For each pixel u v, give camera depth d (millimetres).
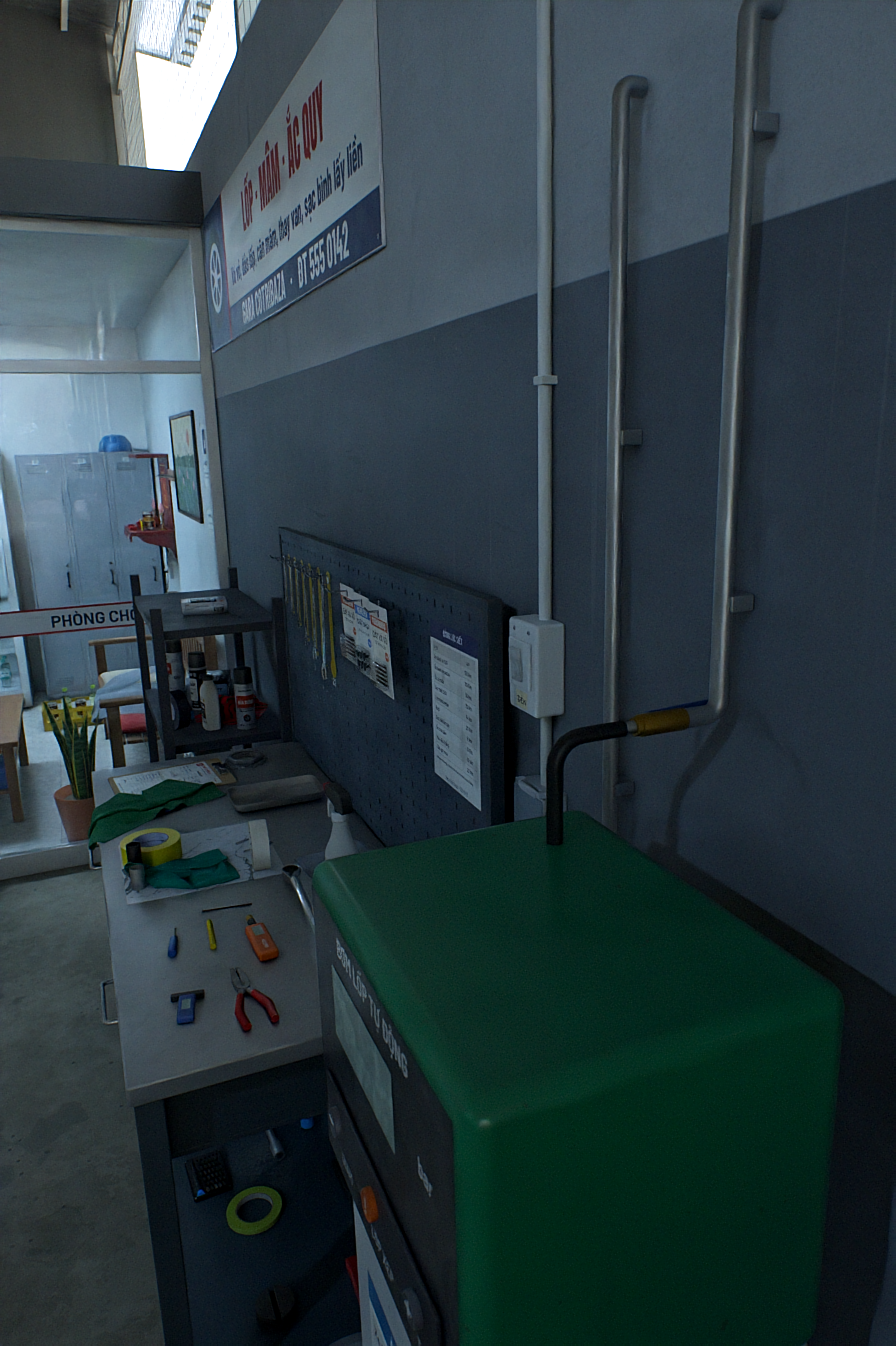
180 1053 1431
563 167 1193
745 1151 669
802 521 879
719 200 932
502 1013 659
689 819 1106
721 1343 706
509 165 1324
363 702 2134
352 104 1879
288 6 2248
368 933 775
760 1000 667
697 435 1008
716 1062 637
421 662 1735
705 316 973
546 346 1258
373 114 1776
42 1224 2214
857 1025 890
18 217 3508
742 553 963
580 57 1129
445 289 1583
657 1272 659
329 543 2274
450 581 1718
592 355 1182
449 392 1619
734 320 880
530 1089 587
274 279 2666
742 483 950
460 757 1603
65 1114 2580
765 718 960
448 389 1621
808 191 825
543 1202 601
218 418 3905
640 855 902
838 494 835
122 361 3756
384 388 1930
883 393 776
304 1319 1742
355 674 2169
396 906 815
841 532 837
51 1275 2077
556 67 1181
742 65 828
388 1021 697
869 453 797
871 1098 884
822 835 904
